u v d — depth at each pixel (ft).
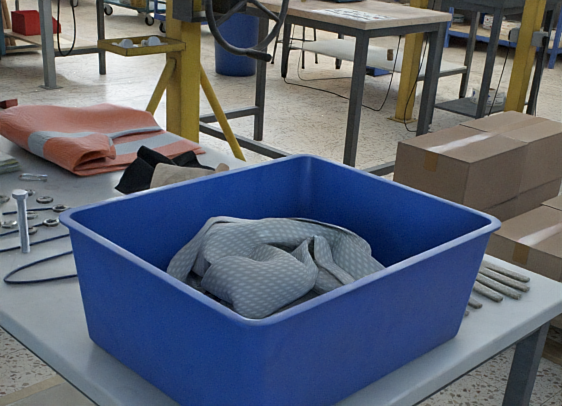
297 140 14.974
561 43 23.653
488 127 9.617
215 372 2.314
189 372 2.428
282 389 2.328
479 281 3.525
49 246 3.623
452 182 8.471
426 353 2.960
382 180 3.211
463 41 26.896
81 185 4.369
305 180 3.492
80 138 4.615
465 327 3.159
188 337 2.355
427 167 8.641
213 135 12.986
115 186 4.386
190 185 3.052
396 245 3.226
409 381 2.781
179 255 2.868
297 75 20.310
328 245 2.922
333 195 3.413
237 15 18.957
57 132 4.693
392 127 16.227
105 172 4.558
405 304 2.638
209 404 2.409
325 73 20.742
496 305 3.348
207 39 24.342
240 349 2.174
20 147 4.916
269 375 2.244
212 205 3.164
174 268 2.848
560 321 7.993
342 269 2.844
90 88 17.750
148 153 4.464
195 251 2.835
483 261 3.715
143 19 27.179
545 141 9.413
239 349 2.176
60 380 6.107
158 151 4.919
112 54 21.378
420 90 19.549
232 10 7.536
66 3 29.577
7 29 19.799
